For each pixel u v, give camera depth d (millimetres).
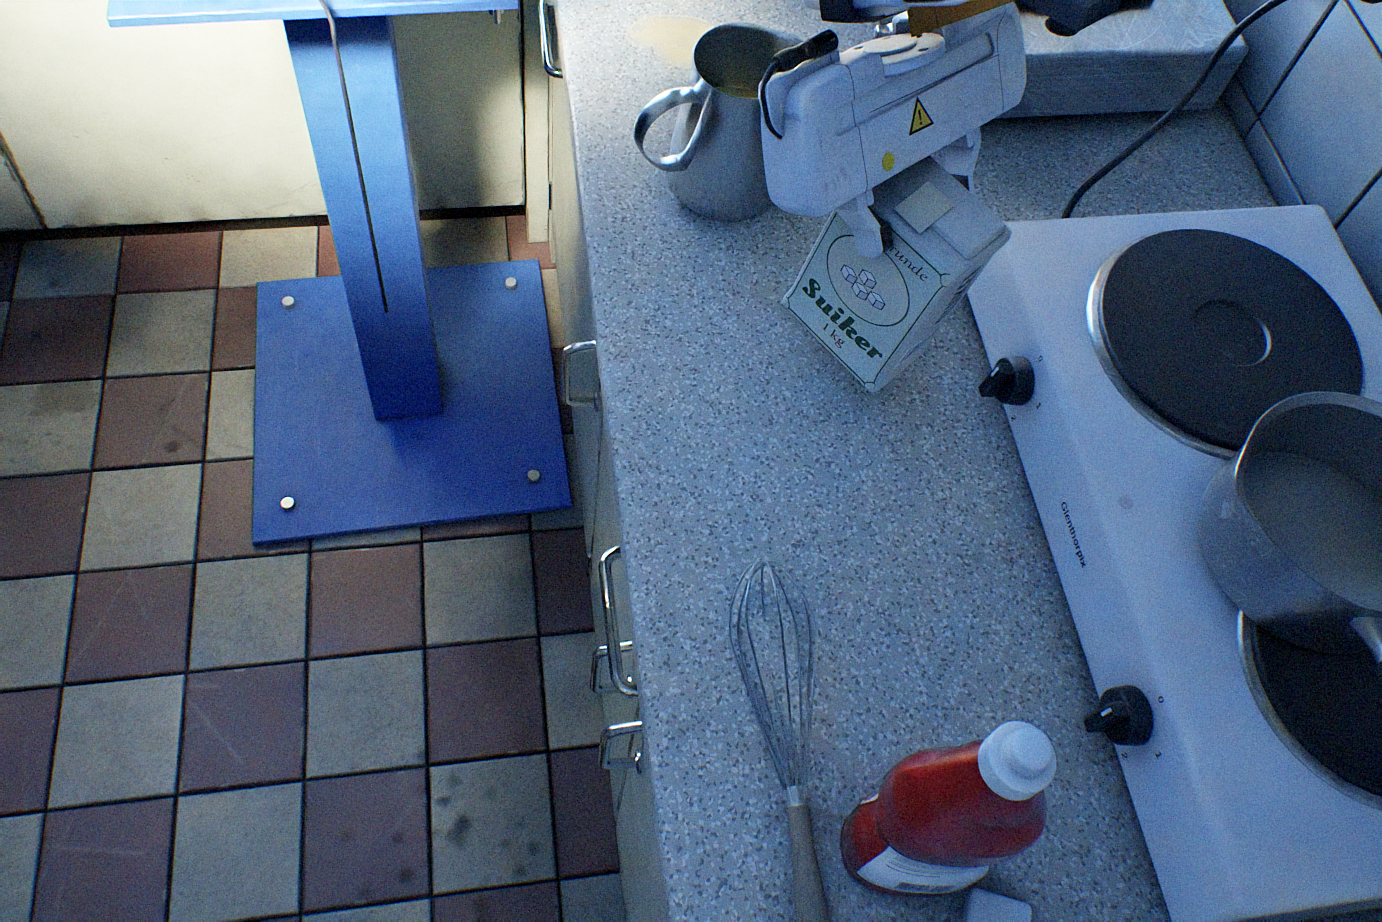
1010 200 993
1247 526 687
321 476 1771
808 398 871
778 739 736
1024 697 764
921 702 756
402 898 1490
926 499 835
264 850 1503
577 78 1026
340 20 1202
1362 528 749
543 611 1703
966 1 643
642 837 1121
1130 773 724
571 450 1847
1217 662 708
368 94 1289
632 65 1040
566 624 1696
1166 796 693
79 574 1673
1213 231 880
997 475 850
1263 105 1033
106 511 1727
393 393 1777
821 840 706
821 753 734
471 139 1815
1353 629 666
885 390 881
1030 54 967
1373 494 760
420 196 1904
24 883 1460
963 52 734
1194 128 1059
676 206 958
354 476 1776
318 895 1481
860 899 690
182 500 1747
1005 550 819
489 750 1593
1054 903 698
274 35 1603
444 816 1543
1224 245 873
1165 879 692
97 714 1574
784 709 746
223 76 1648
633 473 826
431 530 1755
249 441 1807
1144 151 1038
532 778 1579
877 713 750
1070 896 701
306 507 1743
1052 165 1019
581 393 1530
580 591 1724
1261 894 639
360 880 1494
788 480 834
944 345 908
